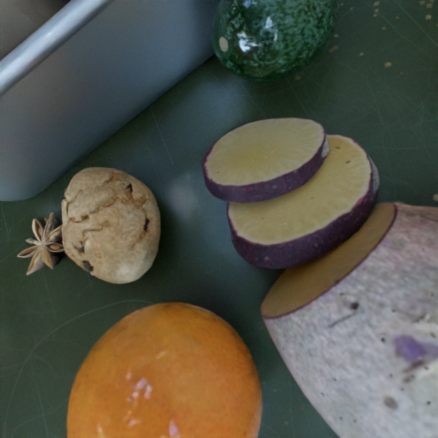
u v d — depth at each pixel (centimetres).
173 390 8.1
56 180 18.2
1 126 13.2
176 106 17.1
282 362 12.9
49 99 13.4
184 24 14.2
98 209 12.9
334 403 7.4
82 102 14.4
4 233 18.4
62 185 18.0
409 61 14.3
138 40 13.5
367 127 14.1
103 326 15.4
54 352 15.8
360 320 7.2
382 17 15.1
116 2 11.7
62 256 16.9
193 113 16.7
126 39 13.2
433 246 7.6
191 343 8.9
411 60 14.2
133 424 7.7
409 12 14.8
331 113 14.7
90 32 12.1
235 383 8.9
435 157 13.1
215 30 12.3
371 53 14.8
